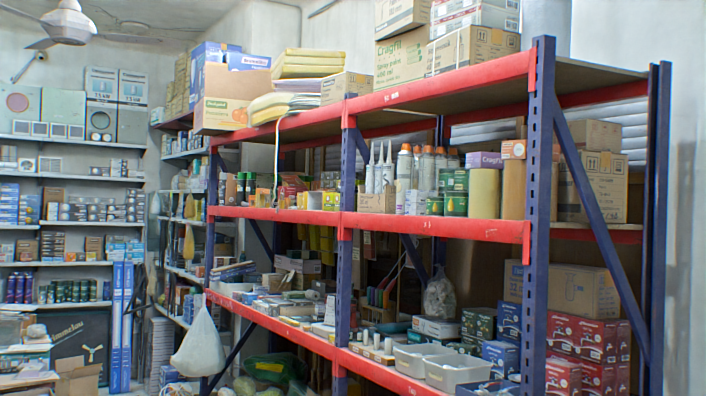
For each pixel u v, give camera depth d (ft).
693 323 7.431
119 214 20.987
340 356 9.498
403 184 8.351
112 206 20.864
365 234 12.220
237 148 17.559
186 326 17.708
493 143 8.907
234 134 14.237
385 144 13.785
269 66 14.658
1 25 20.053
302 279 14.028
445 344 9.320
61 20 11.299
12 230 20.290
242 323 16.793
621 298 6.886
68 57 21.050
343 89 9.938
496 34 7.588
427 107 9.719
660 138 7.043
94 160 21.442
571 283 7.516
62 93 20.316
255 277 15.303
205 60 14.810
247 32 17.197
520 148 6.589
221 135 15.074
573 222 6.940
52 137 19.969
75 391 18.799
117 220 20.959
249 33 17.053
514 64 6.507
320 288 13.222
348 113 9.583
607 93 7.712
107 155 21.639
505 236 6.519
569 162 6.465
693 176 7.497
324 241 13.728
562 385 6.993
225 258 15.516
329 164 16.107
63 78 20.979
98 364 19.117
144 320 21.824
